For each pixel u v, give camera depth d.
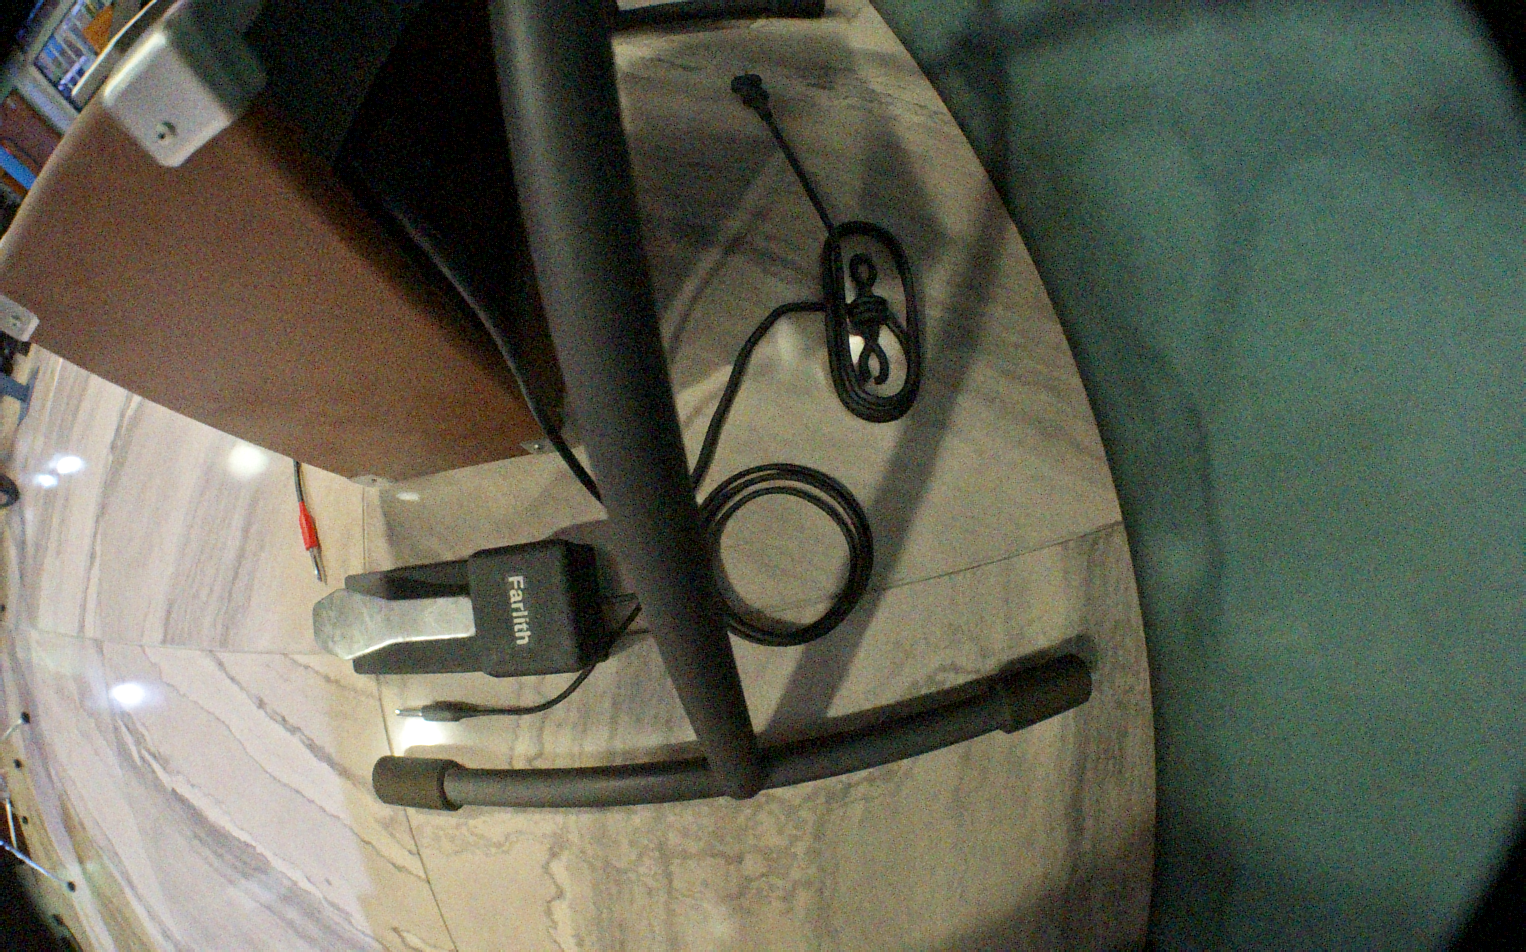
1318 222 0.113
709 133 0.384
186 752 0.226
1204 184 0.173
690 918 0.235
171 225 0.059
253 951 0.166
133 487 0.291
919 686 0.277
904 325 0.336
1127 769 0.257
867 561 0.286
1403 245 0.072
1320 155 0.097
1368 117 0.064
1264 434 0.174
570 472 0.307
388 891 0.222
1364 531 0.114
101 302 0.059
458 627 0.241
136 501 0.287
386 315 0.132
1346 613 0.121
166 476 0.297
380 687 0.267
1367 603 0.109
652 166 0.372
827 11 0.453
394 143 0.205
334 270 0.105
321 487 0.300
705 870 0.245
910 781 0.261
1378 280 0.090
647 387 0.112
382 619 0.239
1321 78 0.077
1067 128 0.262
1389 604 0.096
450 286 0.315
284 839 0.221
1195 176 0.177
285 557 0.285
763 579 0.293
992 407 0.322
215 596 0.271
